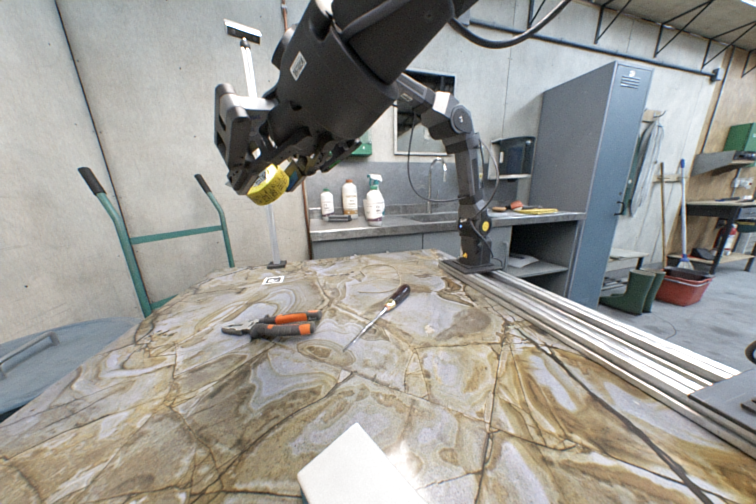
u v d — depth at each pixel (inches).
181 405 11.33
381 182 61.21
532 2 61.74
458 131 20.39
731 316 72.60
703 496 7.57
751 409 8.86
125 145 44.71
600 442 9.24
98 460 9.04
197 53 44.66
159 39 42.66
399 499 6.70
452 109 19.71
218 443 9.55
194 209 50.49
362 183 59.79
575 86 61.30
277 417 10.61
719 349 58.27
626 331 14.36
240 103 5.69
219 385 12.48
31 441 9.81
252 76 26.77
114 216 32.13
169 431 10.09
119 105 43.16
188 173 48.67
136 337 16.95
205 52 44.96
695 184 104.57
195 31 43.84
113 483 8.30
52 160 35.19
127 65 42.23
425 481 8.14
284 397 11.64
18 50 32.27
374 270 30.19
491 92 64.64
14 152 30.70
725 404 9.21
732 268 113.57
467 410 10.72
